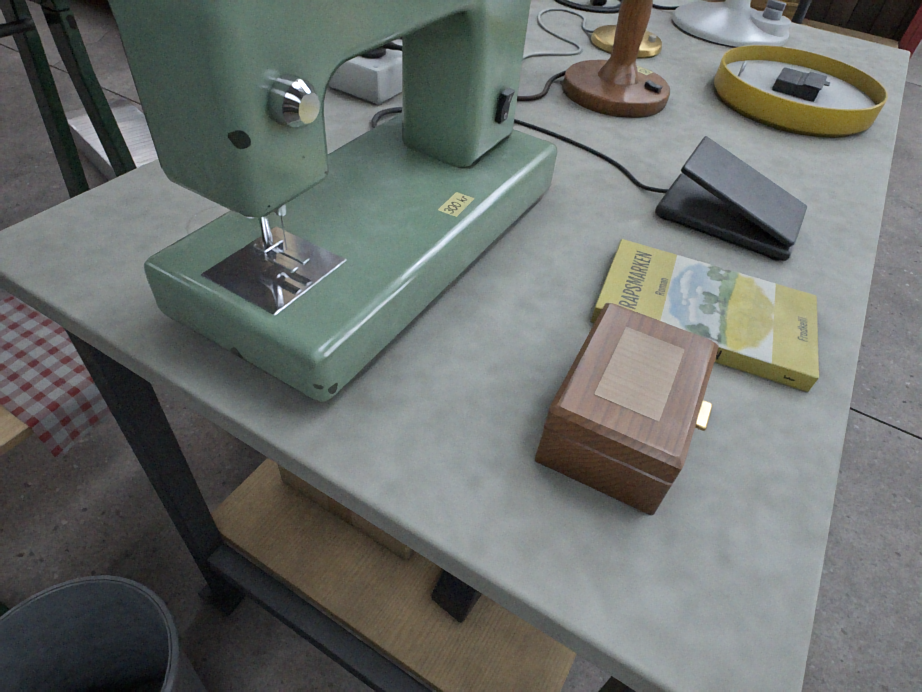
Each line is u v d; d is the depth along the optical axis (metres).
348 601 0.876
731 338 0.485
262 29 0.284
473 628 0.864
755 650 0.332
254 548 0.920
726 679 0.321
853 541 1.240
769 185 0.626
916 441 1.444
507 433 0.422
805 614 0.349
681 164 0.726
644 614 0.341
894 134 0.841
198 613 1.035
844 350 0.514
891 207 2.236
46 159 1.987
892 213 2.205
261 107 0.304
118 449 1.247
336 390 0.411
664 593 0.351
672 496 0.397
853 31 3.086
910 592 1.172
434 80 0.513
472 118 0.519
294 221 0.473
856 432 1.448
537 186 0.596
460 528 0.369
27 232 0.533
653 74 0.862
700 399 0.382
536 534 0.370
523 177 0.558
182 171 0.344
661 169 0.713
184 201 0.586
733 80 0.836
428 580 0.908
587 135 0.759
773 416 0.454
